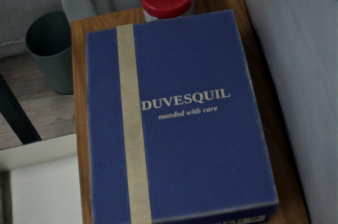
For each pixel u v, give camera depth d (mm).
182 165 476
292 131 520
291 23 442
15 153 1075
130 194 466
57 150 1099
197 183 465
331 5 326
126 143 494
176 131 495
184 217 449
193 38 552
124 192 468
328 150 396
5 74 2392
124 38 562
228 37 548
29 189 1102
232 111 500
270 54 562
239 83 516
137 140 494
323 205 438
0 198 1085
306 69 422
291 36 452
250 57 609
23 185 1109
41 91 2314
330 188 407
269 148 544
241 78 519
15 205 1085
